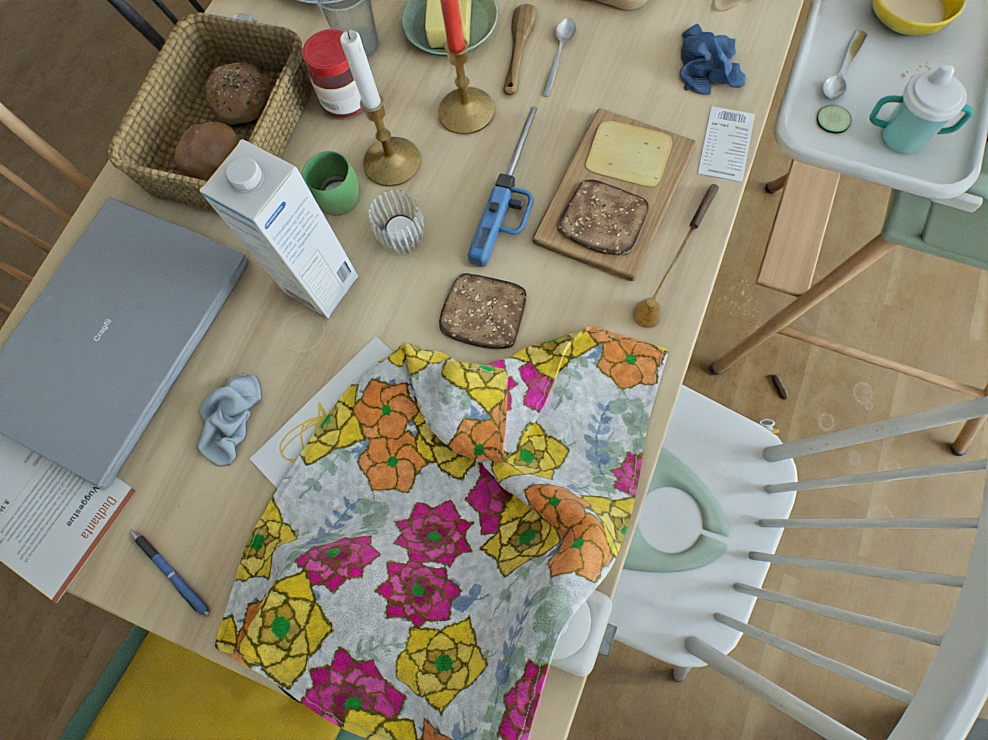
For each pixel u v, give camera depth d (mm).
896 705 1326
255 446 809
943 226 1001
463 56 833
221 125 909
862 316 1585
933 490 1450
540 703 701
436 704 600
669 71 941
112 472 796
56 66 1996
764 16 961
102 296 861
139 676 983
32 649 1468
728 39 945
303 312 861
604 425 784
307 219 709
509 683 563
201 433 819
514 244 871
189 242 878
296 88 921
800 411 1524
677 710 1350
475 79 959
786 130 919
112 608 760
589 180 869
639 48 957
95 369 830
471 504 765
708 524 1019
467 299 843
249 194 643
